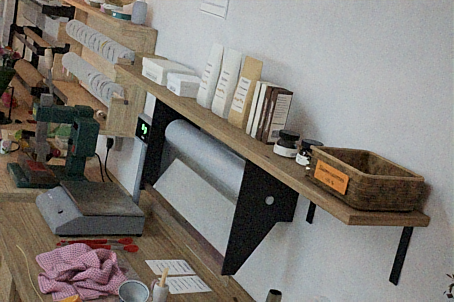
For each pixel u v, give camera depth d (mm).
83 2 3389
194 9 2550
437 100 1481
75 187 2603
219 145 2117
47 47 3807
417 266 1501
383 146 1616
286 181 1566
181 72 2381
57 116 2837
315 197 1467
